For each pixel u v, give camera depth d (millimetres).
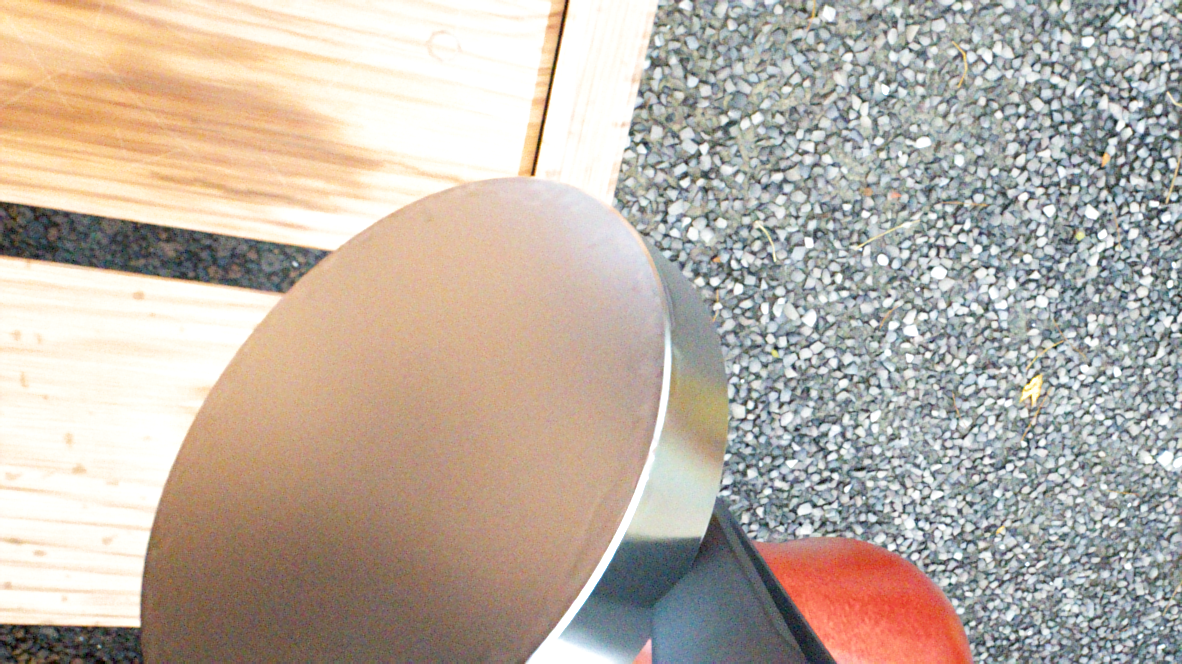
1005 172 1226
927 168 1198
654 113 1076
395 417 113
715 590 99
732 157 1125
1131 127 1255
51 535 261
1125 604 1632
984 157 1214
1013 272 1296
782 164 1141
